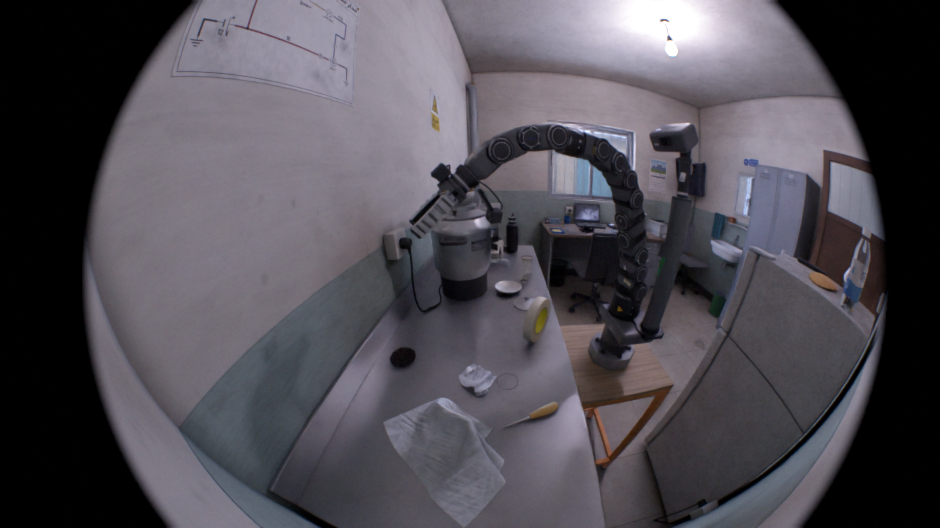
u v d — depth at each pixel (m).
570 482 0.285
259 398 0.217
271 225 0.266
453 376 0.538
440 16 0.838
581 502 0.246
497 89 2.179
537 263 1.200
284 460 0.220
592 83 2.001
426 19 0.675
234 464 0.125
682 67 1.089
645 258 0.532
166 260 0.089
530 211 2.808
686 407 0.681
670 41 0.679
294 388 0.297
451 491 0.276
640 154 2.306
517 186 2.690
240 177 0.189
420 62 0.742
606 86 1.987
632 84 1.876
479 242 0.782
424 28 0.686
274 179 0.256
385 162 0.625
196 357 0.125
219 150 0.140
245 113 0.160
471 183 0.342
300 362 0.323
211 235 0.157
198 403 0.109
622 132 2.283
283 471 0.203
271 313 0.270
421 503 0.260
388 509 0.240
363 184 0.526
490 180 2.686
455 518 0.239
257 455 0.173
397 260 0.755
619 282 0.617
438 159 1.170
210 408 0.125
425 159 0.971
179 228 0.105
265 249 0.258
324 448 0.321
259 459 0.174
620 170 0.395
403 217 0.790
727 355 0.515
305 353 0.339
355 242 0.515
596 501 0.241
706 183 2.110
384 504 0.248
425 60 0.789
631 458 0.887
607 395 0.574
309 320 0.359
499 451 0.357
